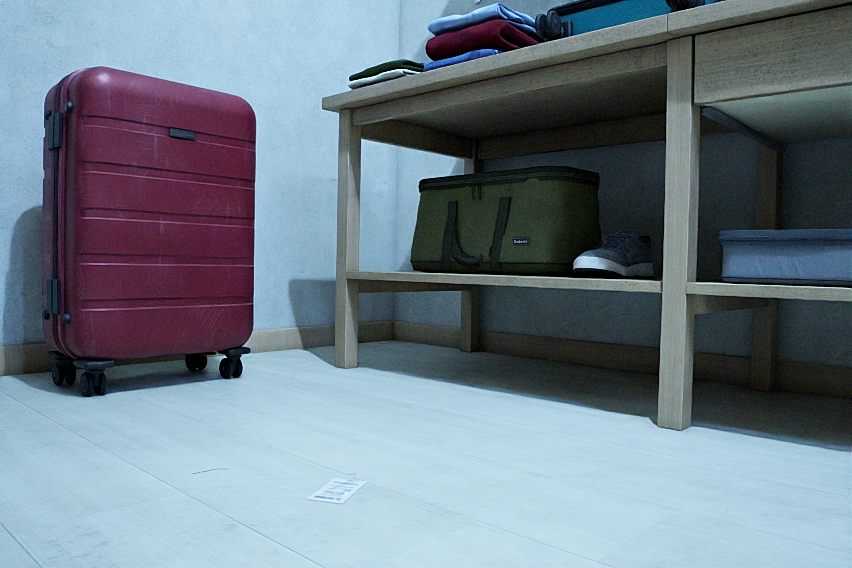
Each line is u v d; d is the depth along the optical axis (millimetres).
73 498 763
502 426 1171
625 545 671
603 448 1037
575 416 1258
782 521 735
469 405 1342
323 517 733
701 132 1647
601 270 1341
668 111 1159
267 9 2034
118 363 1731
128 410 1223
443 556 640
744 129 1285
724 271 1121
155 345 1391
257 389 1460
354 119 1746
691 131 1136
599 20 1324
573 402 1389
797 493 829
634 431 1148
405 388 1512
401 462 946
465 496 811
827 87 993
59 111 1317
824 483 869
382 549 654
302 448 1006
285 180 2110
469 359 1996
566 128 1912
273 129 2069
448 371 1764
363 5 2316
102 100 1284
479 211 1636
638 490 840
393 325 2463
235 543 657
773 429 1169
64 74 1615
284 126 2099
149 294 1371
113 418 1158
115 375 1585
